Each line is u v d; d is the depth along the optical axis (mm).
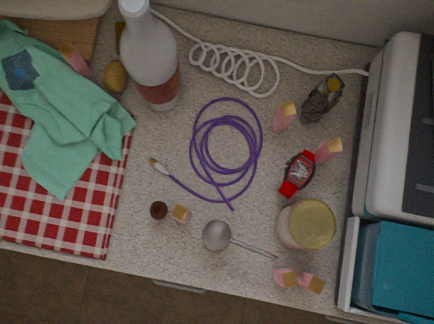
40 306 1572
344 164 753
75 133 720
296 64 772
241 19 791
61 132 714
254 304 1589
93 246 716
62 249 714
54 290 1581
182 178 743
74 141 718
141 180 741
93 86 720
